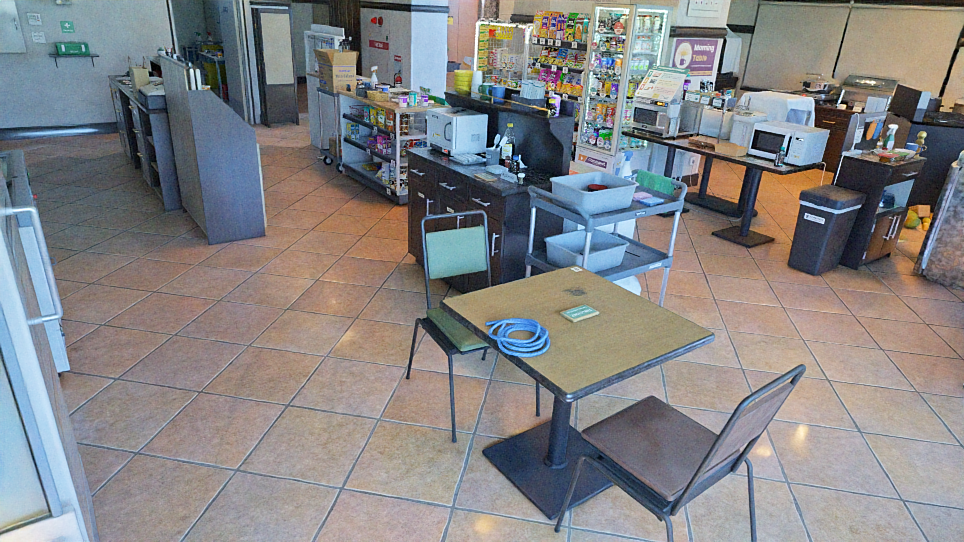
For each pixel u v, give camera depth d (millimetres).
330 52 6593
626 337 2184
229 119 4408
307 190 6061
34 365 1343
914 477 2647
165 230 4878
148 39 7809
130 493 2342
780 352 3583
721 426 2909
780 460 2706
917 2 7407
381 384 3085
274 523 2244
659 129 5639
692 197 6416
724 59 9003
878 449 2810
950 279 4589
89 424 2695
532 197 3248
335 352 3339
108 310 3641
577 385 1890
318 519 2272
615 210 3180
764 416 1802
